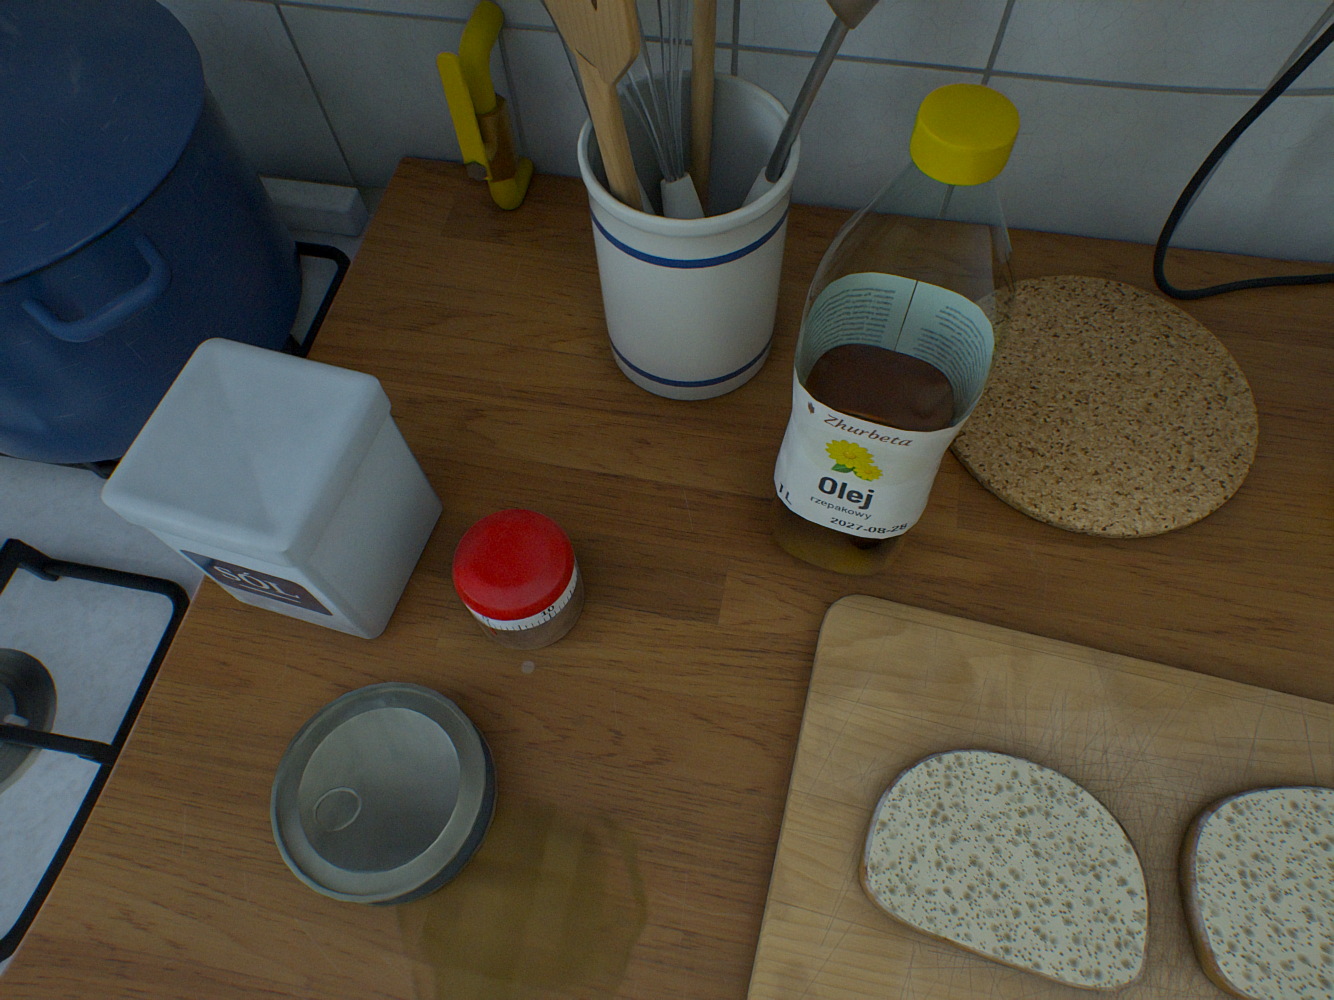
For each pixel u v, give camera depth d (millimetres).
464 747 425
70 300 445
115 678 529
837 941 391
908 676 445
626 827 433
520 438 538
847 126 563
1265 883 386
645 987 401
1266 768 419
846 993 382
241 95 637
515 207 624
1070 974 371
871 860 394
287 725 462
